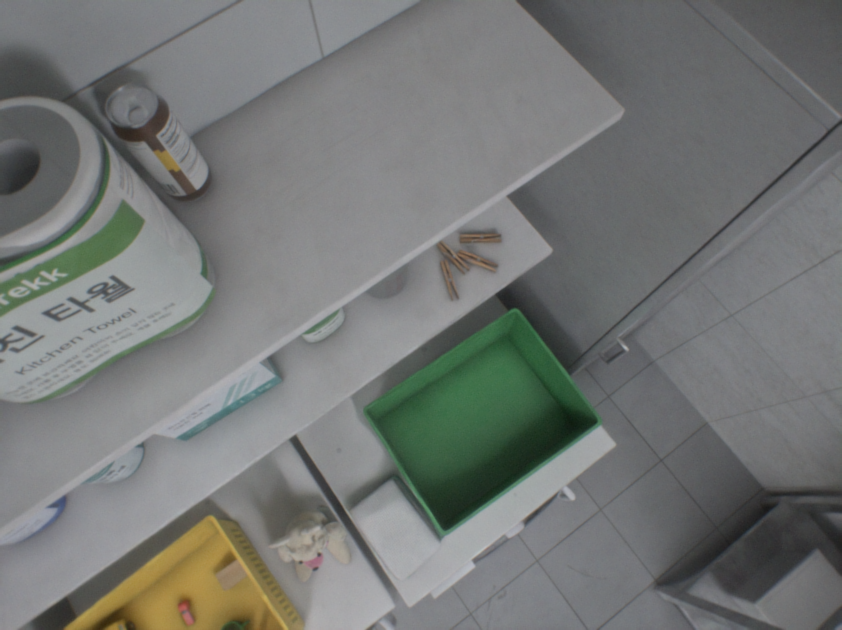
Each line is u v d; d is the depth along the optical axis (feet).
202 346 1.825
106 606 3.754
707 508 6.810
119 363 1.815
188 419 2.718
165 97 1.856
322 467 4.355
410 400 4.475
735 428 6.620
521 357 4.553
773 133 1.777
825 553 6.025
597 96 2.064
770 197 1.941
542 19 2.396
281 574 4.139
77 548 2.830
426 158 2.005
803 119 1.662
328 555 4.169
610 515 6.818
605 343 3.797
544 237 3.627
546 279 3.994
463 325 4.656
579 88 2.075
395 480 4.169
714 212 2.208
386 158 2.009
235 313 1.854
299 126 2.057
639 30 1.990
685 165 2.192
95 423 1.760
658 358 7.225
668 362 7.065
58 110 1.222
